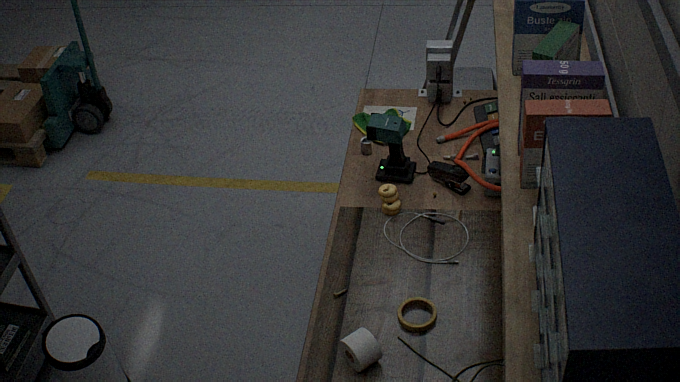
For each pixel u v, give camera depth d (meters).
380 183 2.210
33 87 3.952
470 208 2.093
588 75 1.324
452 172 2.134
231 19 5.047
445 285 1.857
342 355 1.692
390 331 1.745
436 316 1.763
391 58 4.498
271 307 2.945
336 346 1.715
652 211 0.930
